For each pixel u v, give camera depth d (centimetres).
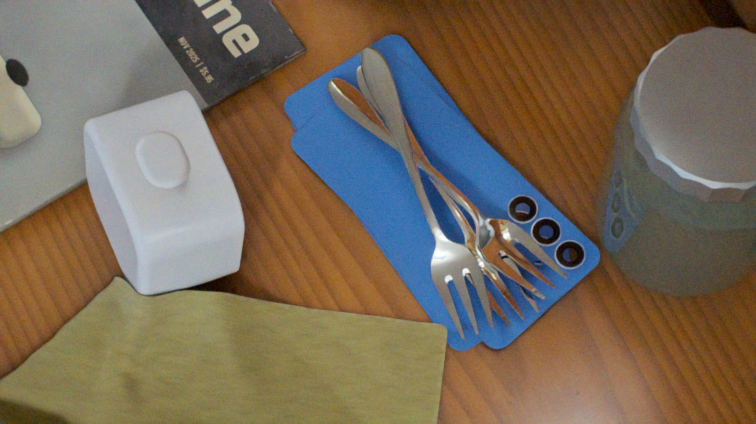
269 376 70.6
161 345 70.8
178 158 66.2
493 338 70.7
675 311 71.2
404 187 73.5
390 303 71.9
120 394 69.6
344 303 72.0
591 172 73.9
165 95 75.7
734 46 62.0
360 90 75.2
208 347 70.5
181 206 65.6
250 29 76.9
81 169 74.4
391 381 70.3
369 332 71.2
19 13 77.6
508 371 70.5
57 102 75.8
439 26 77.0
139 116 67.2
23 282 72.9
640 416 69.5
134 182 65.7
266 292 72.3
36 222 74.0
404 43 76.4
